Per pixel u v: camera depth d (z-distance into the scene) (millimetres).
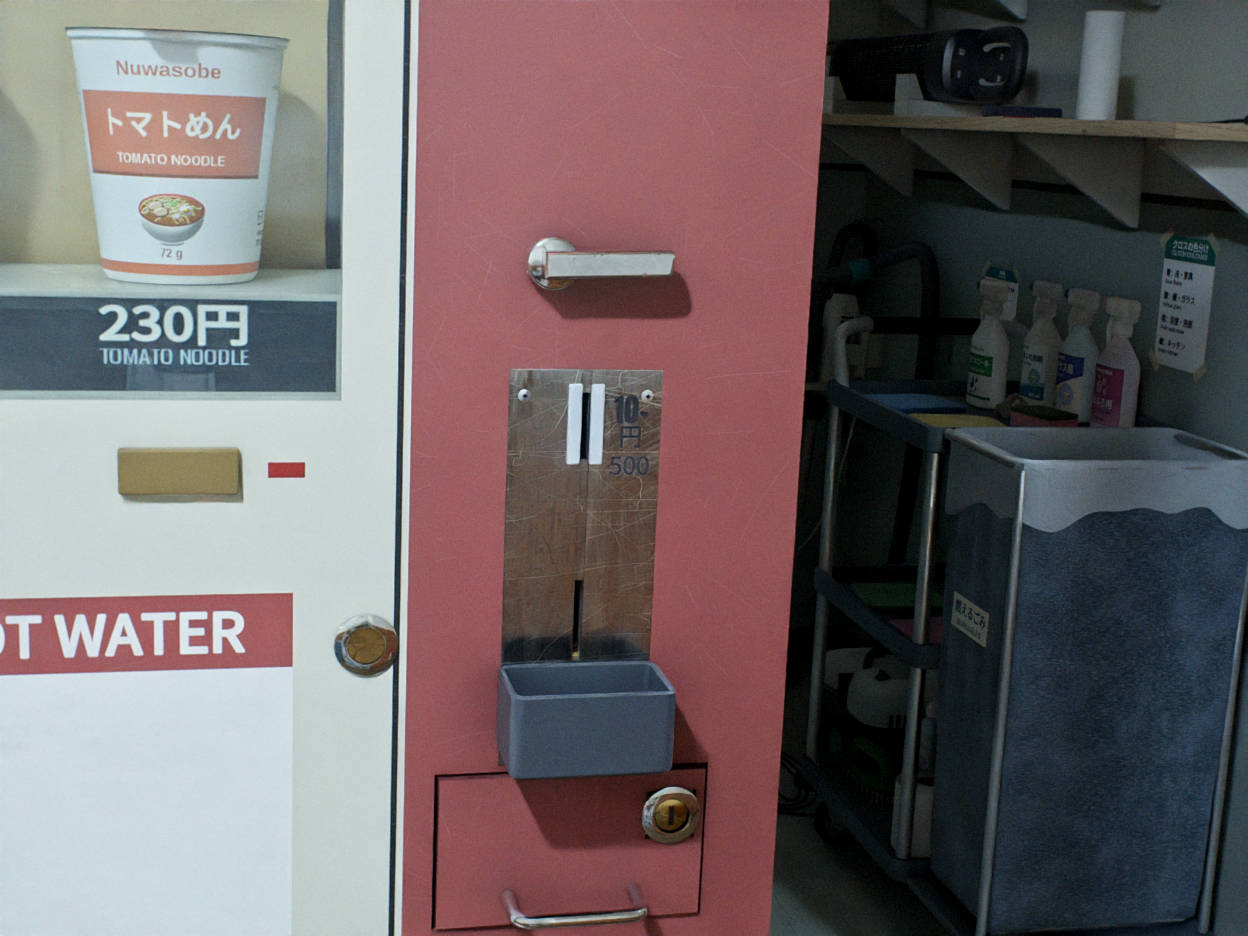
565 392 759
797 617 4273
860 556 4135
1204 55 2683
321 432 738
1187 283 2728
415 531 756
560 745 743
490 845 792
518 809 791
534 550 771
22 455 712
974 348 2953
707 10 739
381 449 746
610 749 749
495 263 740
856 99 3669
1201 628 2438
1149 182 2843
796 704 3894
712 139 751
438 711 776
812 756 3120
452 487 756
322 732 766
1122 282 2929
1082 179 2818
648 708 749
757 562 796
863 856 3099
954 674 2560
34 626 727
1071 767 2446
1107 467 2346
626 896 812
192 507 732
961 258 3566
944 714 2598
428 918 795
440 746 779
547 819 795
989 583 2441
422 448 750
